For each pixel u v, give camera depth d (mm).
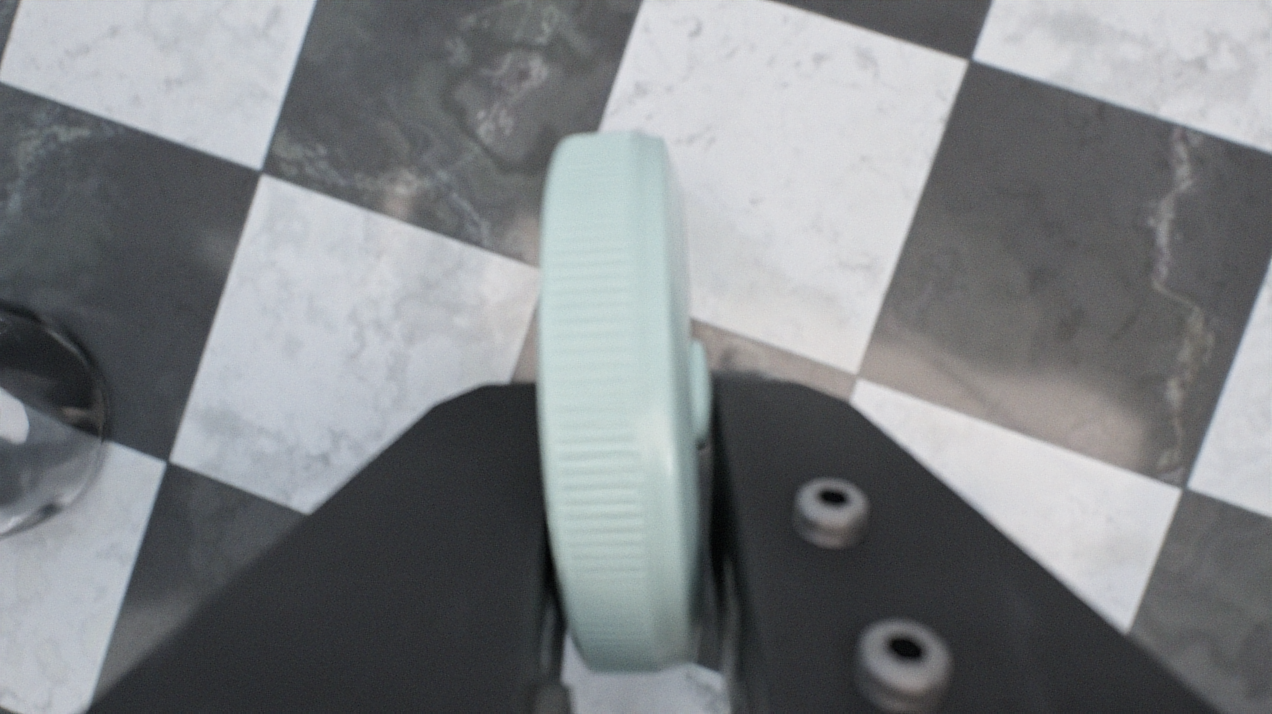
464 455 89
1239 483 126
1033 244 129
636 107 134
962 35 129
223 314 141
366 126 139
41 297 145
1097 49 128
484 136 137
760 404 97
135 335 143
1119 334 128
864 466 86
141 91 142
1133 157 127
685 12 133
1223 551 127
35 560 145
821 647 64
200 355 142
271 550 76
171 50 142
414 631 67
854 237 131
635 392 73
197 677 63
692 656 88
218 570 142
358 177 139
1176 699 59
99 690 144
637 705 135
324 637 66
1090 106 128
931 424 131
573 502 74
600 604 78
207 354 142
